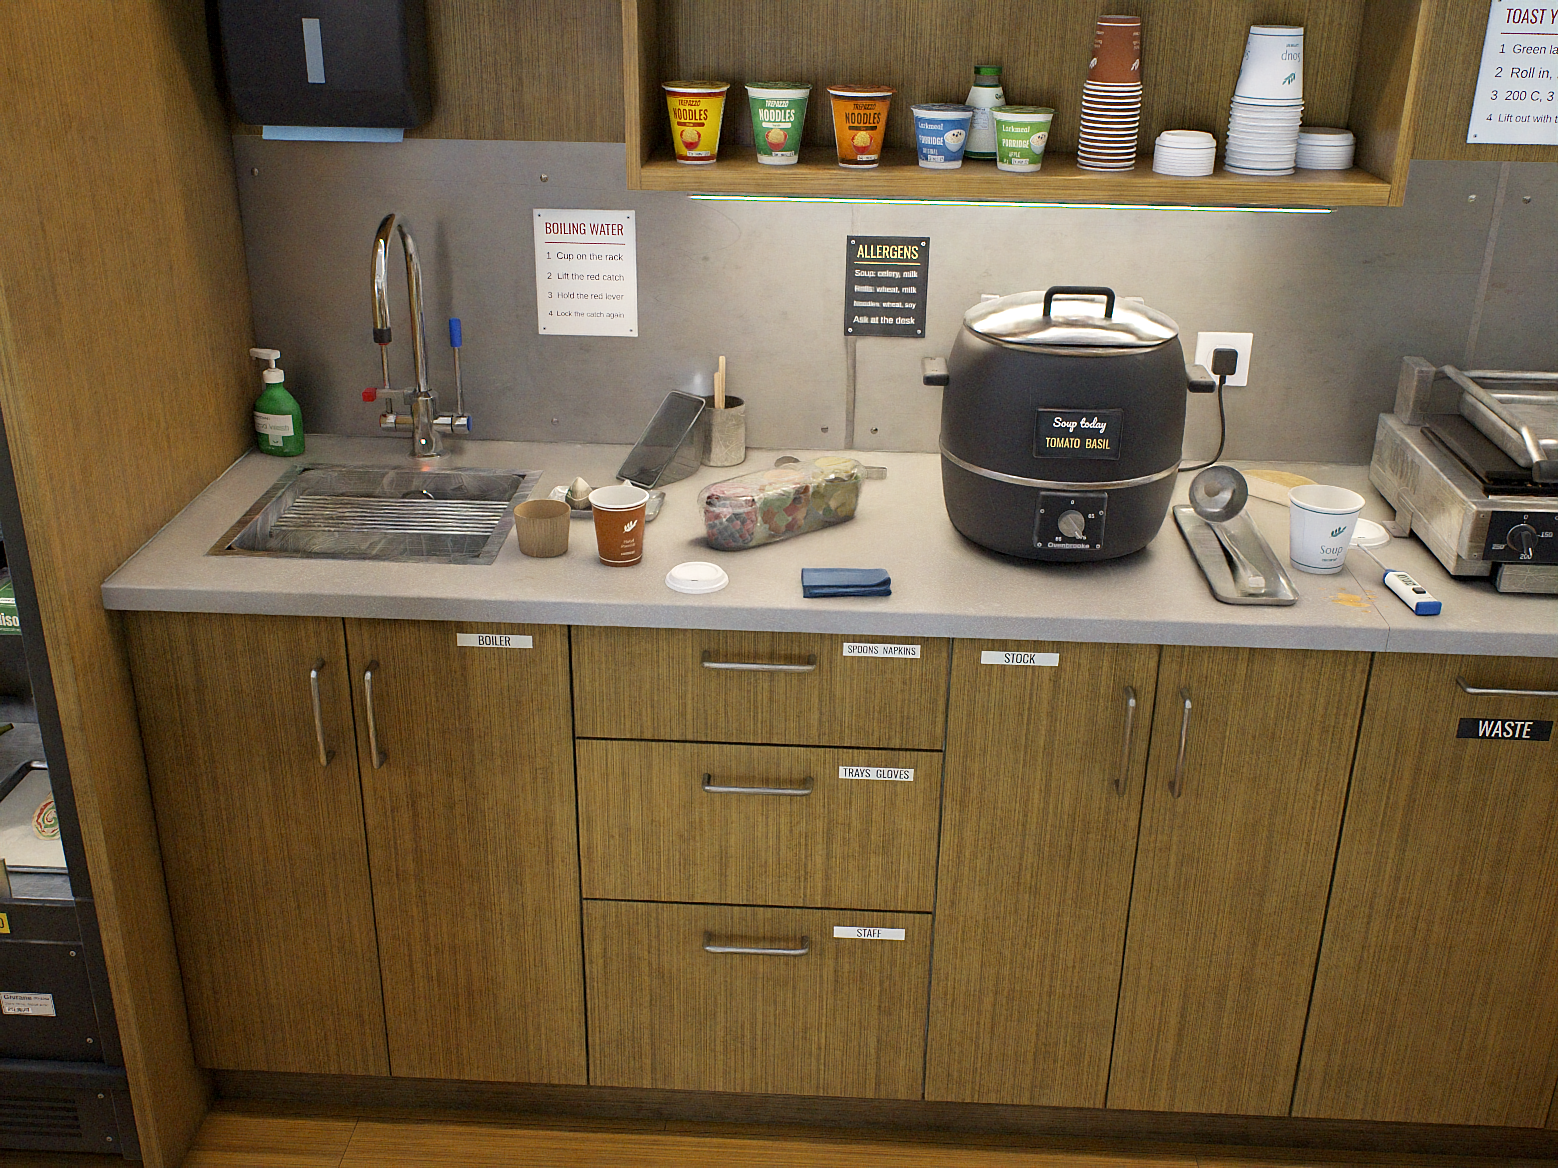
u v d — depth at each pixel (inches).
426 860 88.12
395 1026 92.82
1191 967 88.43
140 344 84.32
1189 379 83.56
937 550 86.36
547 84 93.67
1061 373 79.07
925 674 82.04
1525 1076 90.25
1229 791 83.89
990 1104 95.42
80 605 78.58
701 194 87.28
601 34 92.40
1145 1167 93.98
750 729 83.83
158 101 85.56
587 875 87.98
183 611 80.96
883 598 80.36
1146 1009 89.71
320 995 92.19
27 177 72.23
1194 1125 95.29
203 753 86.08
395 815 87.05
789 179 85.96
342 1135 95.50
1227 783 83.70
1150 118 92.75
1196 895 86.55
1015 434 80.58
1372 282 95.88
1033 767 83.90
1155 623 78.55
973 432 82.33
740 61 92.62
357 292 99.22
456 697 83.94
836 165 87.92
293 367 101.37
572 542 86.71
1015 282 96.94
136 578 81.41
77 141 76.78
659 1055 92.71
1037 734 83.10
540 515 86.52
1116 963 88.57
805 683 82.59
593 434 102.16
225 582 81.09
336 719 84.83
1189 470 98.88
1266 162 86.44
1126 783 82.32
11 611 88.82
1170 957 88.23
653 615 79.73
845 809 85.48
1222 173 87.17
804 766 84.56
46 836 94.35
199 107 90.93
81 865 83.66
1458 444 85.53
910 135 93.80
